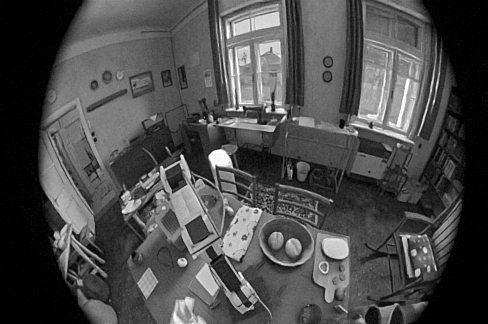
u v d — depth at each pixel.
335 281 0.341
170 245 0.549
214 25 1.499
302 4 1.056
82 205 0.947
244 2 1.265
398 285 0.405
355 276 0.730
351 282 0.704
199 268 0.468
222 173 1.413
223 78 1.998
